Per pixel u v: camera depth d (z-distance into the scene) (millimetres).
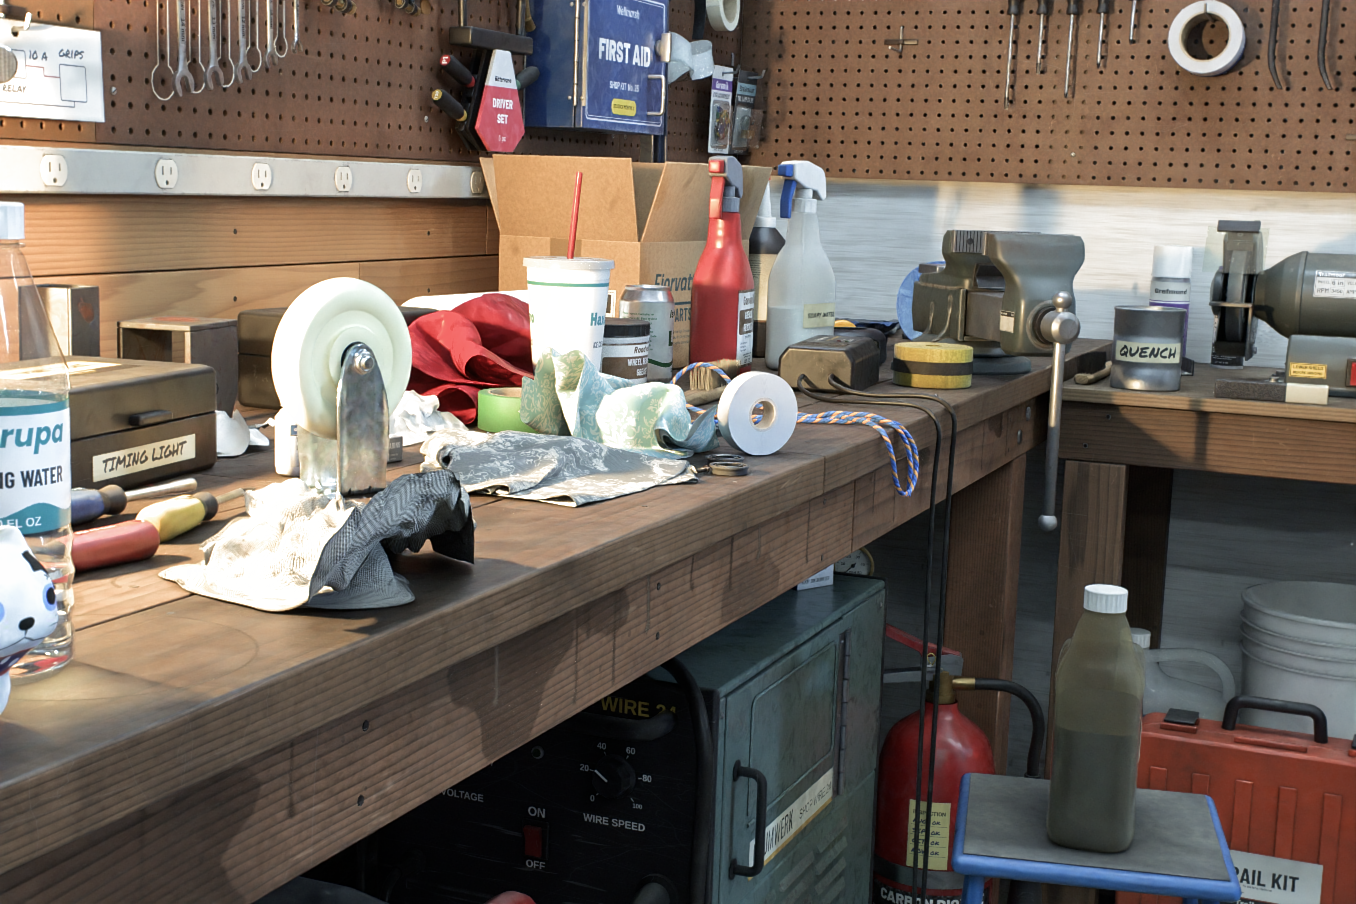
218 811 886
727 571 1518
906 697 3381
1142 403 2572
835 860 2300
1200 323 3088
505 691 1159
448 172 2334
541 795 1933
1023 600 3270
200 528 1235
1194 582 3147
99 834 806
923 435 1989
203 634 956
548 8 2525
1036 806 2153
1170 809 2160
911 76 3203
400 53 2254
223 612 1004
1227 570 3123
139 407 1370
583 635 1262
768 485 1528
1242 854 2602
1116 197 3116
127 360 1487
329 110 2122
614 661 1316
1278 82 2920
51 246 1721
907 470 2024
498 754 1158
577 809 1918
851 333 2504
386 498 982
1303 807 2564
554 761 1921
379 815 1028
